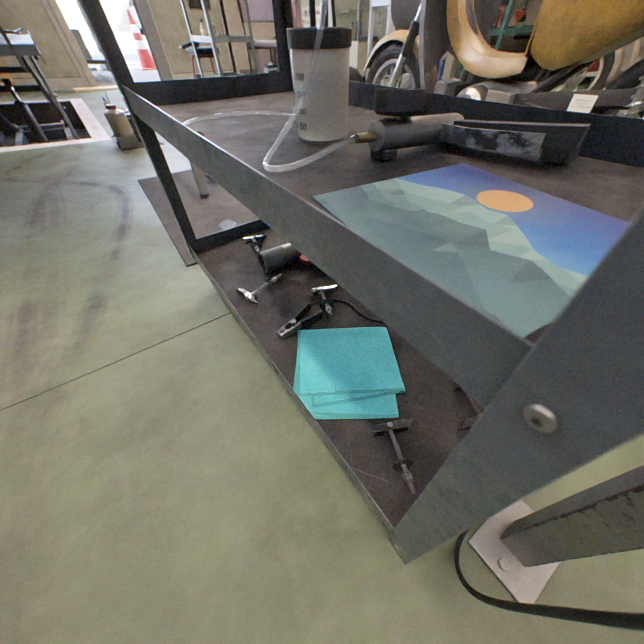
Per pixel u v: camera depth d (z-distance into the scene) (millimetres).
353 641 379
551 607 226
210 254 780
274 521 468
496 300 157
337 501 487
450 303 112
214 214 1229
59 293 885
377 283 145
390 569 425
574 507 309
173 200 687
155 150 615
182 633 387
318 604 402
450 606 399
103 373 676
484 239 201
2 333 771
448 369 129
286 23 619
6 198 1375
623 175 281
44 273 958
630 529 264
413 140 322
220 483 509
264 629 387
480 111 389
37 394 640
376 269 141
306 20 4120
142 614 400
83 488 508
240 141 390
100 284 914
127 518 475
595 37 913
